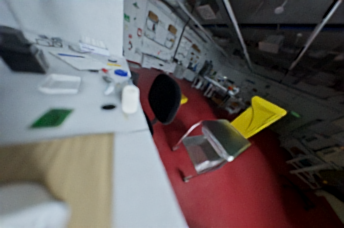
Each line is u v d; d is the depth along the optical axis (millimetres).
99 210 119
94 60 555
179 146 1334
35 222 84
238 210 903
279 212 1064
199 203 827
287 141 3441
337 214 1355
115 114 293
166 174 936
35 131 162
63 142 163
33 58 245
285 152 3207
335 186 1084
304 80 3576
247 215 893
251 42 3721
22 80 236
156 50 4430
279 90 5175
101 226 109
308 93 4100
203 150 989
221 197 952
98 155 174
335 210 1409
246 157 1810
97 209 119
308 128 3330
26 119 170
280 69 4165
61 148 155
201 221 718
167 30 3792
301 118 4500
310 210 1304
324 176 1202
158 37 3841
